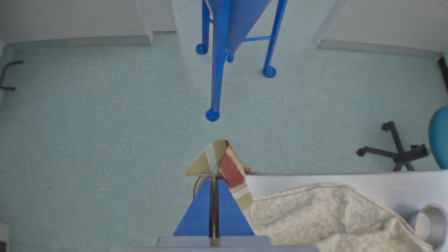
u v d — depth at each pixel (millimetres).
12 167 1311
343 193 460
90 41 1493
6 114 1409
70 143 1364
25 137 1368
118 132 1390
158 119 1418
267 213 460
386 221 454
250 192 475
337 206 460
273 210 461
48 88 1466
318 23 1654
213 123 1418
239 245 90
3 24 1250
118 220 1248
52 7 1181
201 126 1411
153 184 1308
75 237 1213
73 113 1419
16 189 1274
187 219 108
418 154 1105
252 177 483
